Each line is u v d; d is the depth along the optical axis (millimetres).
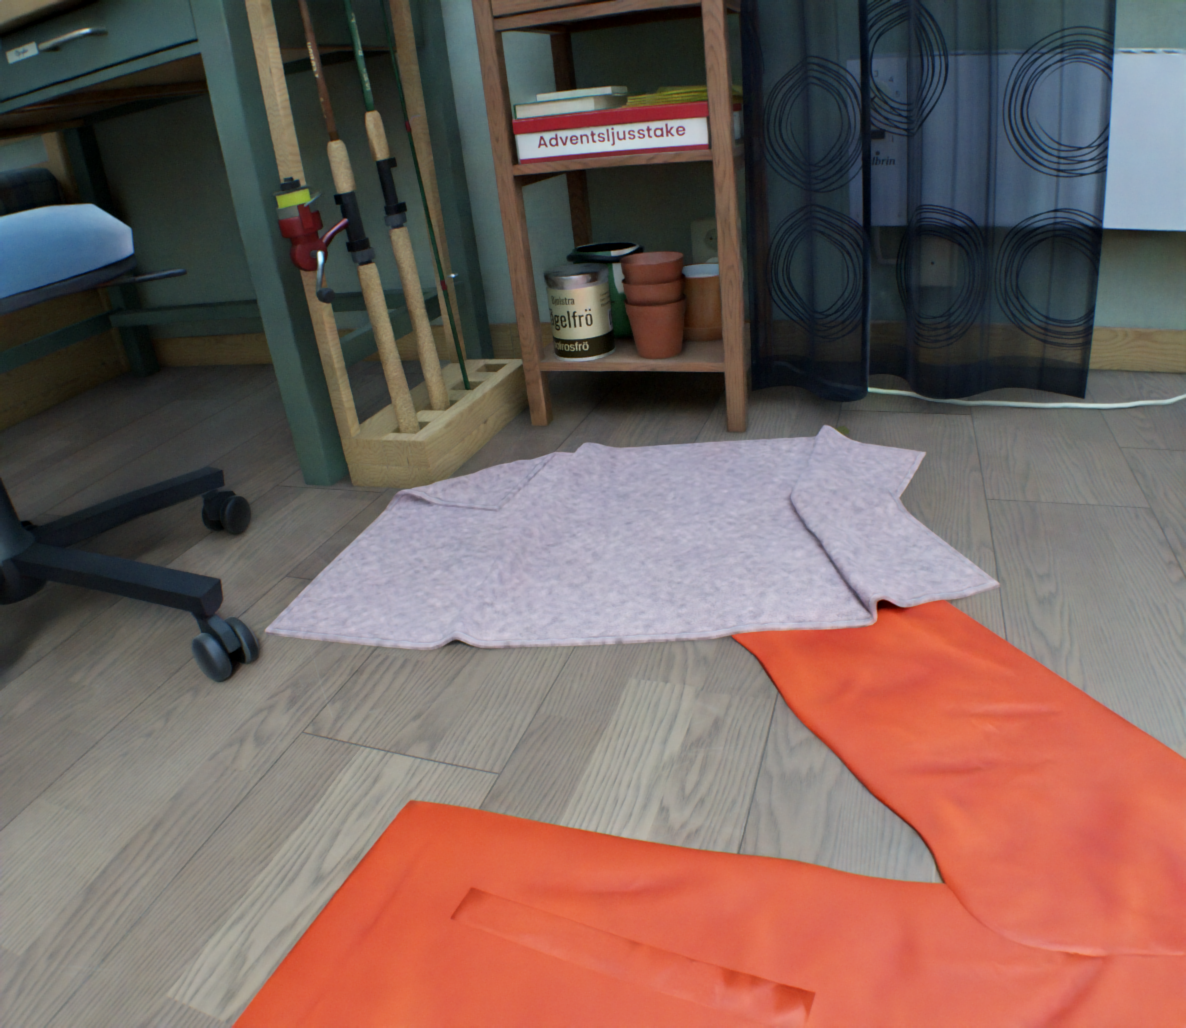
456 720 689
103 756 673
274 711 717
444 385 1184
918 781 565
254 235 1005
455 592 866
